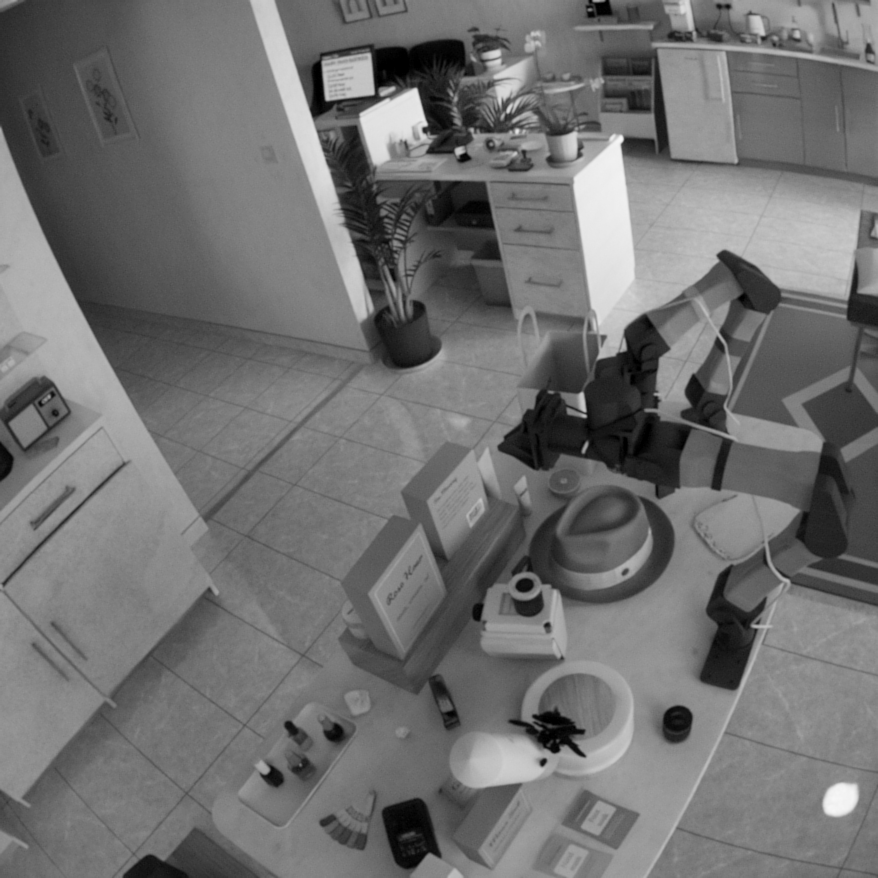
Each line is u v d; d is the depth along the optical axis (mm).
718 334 1295
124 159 3510
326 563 2518
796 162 4032
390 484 2762
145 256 4056
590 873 865
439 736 1116
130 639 2187
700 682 1072
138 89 3045
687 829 1502
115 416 2354
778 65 3649
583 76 5003
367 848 979
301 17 5983
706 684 1066
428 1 5221
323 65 3444
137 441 2453
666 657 1127
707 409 1394
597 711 980
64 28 3013
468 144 3386
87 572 2010
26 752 1844
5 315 1906
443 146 3363
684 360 2919
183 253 3782
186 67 2769
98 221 4130
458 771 782
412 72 5607
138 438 2454
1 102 3925
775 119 3923
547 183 2857
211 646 2329
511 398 2995
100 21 2834
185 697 2176
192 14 2525
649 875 1431
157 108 3067
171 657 2323
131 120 3222
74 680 2008
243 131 2862
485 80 4785
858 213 3585
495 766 767
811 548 837
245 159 2978
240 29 2463
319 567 2510
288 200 3005
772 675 1769
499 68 4841
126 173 3588
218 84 2743
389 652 1150
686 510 1359
